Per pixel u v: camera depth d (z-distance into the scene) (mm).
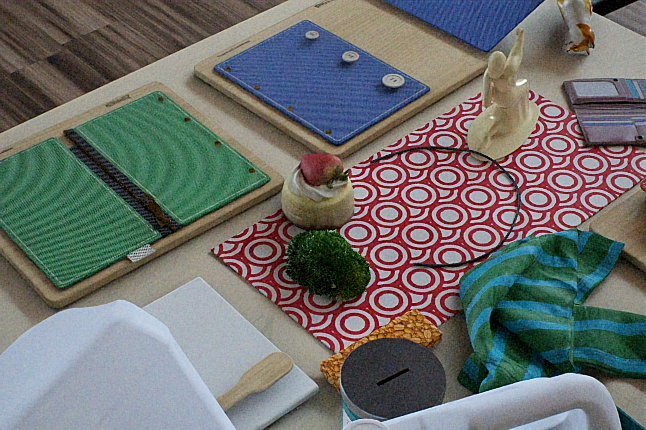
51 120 1357
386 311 1116
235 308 1122
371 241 1193
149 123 1324
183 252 1183
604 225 1196
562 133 1335
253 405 1013
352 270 1124
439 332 1077
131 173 1254
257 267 1163
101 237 1175
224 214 1211
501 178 1272
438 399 909
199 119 1336
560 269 1152
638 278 1155
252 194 1233
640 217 1205
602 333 1074
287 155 1306
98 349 703
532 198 1246
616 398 1037
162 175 1251
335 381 1034
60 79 2715
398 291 1137
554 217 1222
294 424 1014
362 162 1293
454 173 1278
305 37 1463
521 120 1335
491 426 660
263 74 1400
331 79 1392
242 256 1175
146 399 716
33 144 1300
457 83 1397
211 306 1105
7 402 705
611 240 1176
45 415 665
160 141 1298
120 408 700
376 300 1128
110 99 1390
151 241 1171
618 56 1462
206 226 1200
